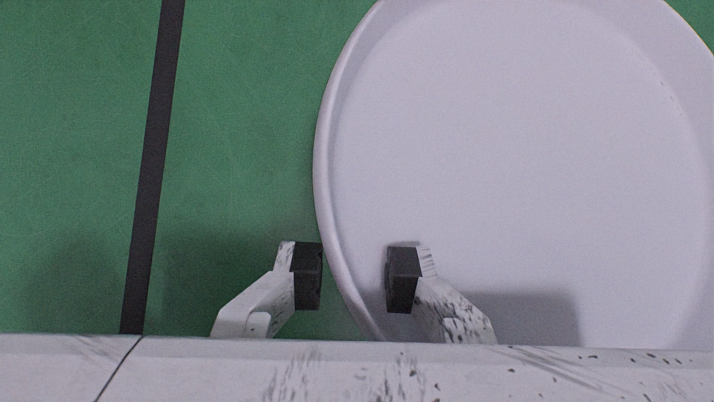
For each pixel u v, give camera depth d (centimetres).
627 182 17.0
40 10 29.7
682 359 8.8
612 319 15.8
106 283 28.3
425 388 7.6
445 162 15.1
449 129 15.4
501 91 16.2
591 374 8.2
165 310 27.7
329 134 12.1
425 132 15.1
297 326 26.5
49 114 29.3
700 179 18.0
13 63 29.8
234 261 27.2
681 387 8.1
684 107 18.1
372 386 7.6
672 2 24.5
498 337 14.5
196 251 27.6
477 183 15.3
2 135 29.7
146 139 28.3
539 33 17.2
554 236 15.7
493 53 16.4
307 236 26.7
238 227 27.3
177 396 7.1
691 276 17.1
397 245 14.1
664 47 17.5
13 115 29.7
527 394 7.7
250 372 7.6
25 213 29.3
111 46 28.9
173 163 28.0
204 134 27.8
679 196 17.6
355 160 14.2
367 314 11.4
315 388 7.4
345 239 13.6
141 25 28.7
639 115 17.8
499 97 16.2
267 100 27.3
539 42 17.1
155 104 28.3
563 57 17.3
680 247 17.2
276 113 27.2
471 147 15.5
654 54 17.9
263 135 27.3
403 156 14.7
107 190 28.5
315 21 27.1
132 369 7.5
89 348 7.8
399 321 13.7
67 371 7.3
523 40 16.9
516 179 15.7
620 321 15.8
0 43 30.0
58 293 28.7
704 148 17.9
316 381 7.6
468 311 10.5
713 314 15.9
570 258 15.7
